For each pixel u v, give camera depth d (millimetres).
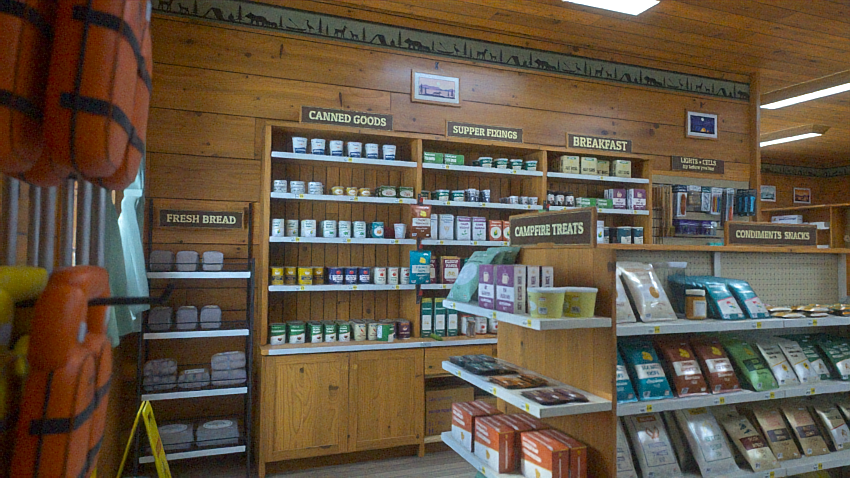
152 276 3013
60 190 1808
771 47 4598
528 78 4376
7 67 780
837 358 2457
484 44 4242
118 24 835
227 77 3567
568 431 2086
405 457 3534
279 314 3633
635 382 2050
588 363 1986
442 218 3780
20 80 799
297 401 3263
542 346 2261
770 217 7380
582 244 2036
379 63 3937
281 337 3374
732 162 5137
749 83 5241
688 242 4894
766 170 9666
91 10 812
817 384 2341
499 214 4240
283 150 3672
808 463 2281
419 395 3529
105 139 835
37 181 1013
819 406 2534
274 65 3675
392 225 3929
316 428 3298
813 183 10083
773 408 2432
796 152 9192
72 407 833
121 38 844
